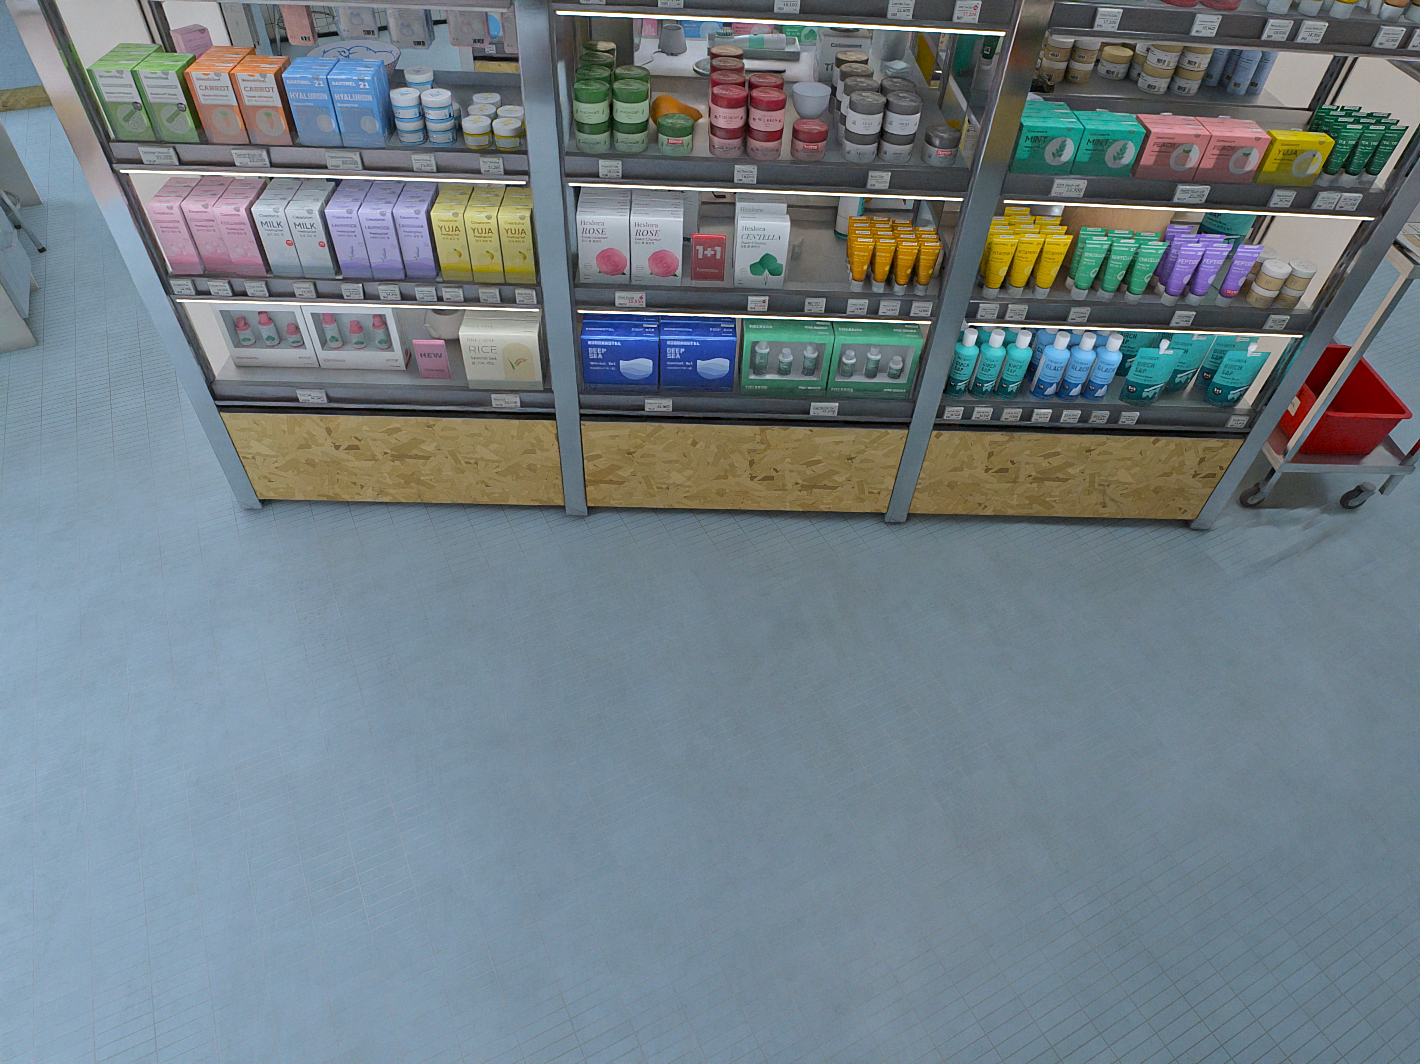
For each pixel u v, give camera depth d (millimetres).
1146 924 1837
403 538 2489
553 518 2570
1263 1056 1671
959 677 2250
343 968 1708
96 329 3106
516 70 4086
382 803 1945
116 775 1958
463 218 1938
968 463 2443
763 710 2156
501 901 1812
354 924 1766
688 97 2073
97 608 2271
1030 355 2243
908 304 2093
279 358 2274
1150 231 2092
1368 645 2381
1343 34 1670
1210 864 1934
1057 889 1881
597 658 2239
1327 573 2560
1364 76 2010
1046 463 2447
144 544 2429
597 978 1719
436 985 1695
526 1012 1671
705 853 1902
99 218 3642
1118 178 1879
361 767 2002
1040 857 1929
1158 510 2589
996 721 2164
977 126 2054
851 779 2039
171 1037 1609
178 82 1713
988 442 2388
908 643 2317
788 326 2192
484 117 1827
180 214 1915
